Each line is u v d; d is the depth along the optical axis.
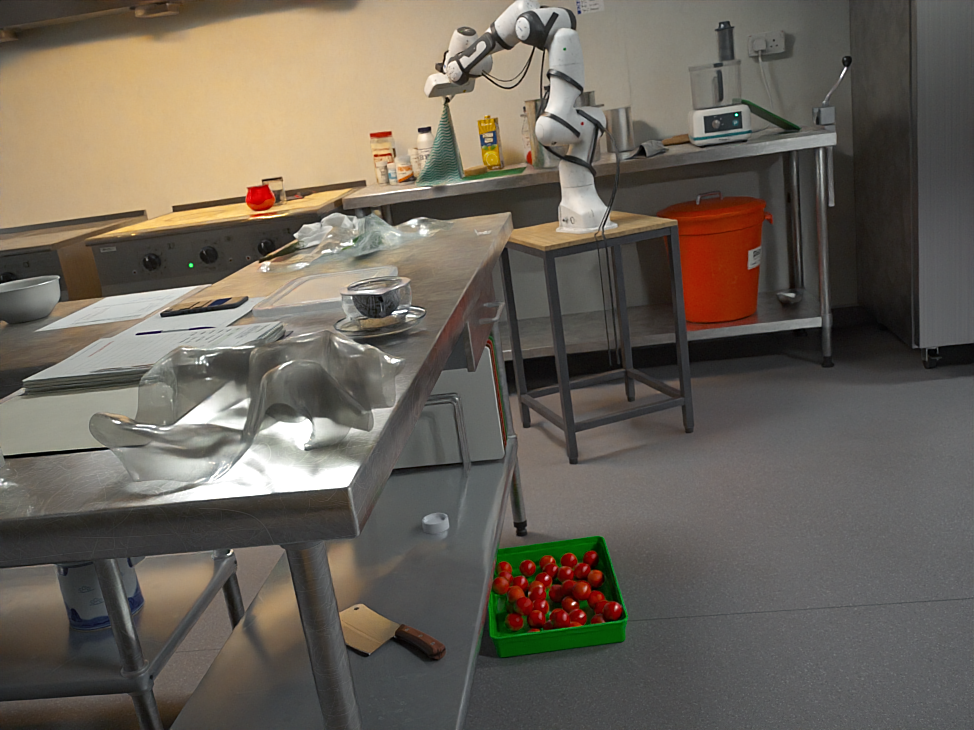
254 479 0.865
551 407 3.738
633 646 2.100
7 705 2.231
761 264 4.199
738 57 3.958
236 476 0.879
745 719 1.818
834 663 1.944
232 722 1.531
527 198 4.216
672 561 2.437
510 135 4.144
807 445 3.028
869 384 3.484
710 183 4.118
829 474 2.802
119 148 4.336
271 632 1.785
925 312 3.333
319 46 4.114
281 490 0.829
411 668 1.606
